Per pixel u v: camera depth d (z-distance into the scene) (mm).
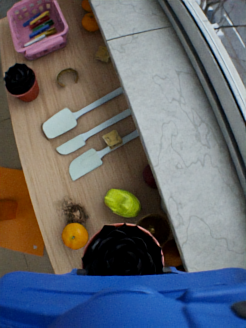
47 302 133
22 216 1389
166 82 538
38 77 694
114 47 550
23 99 645
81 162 647
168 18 570
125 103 686
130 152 663
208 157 513
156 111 526
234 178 506
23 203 1402
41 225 626
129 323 70
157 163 508
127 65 543
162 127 521
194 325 70
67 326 76
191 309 83
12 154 1460
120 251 240
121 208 500
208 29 568
